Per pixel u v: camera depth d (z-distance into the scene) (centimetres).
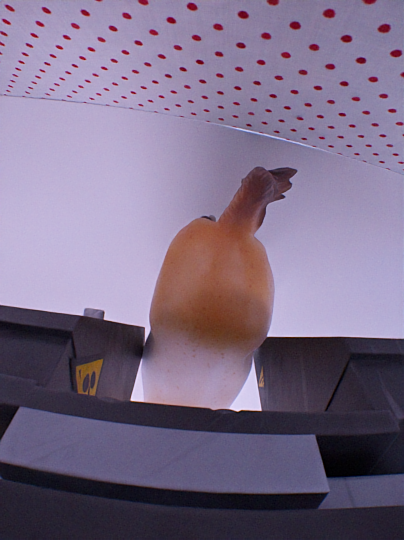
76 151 24.3
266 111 19.2
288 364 9.4
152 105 22.4
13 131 24.6
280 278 23.7
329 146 22.0
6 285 25.4
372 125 16.8
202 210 23.9
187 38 13.1
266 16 10.5
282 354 10.1
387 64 11.2
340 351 6.1
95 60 16.6
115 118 23.9
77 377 5.9
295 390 8.4
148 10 11.5
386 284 23.2
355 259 23.2
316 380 7.1
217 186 23.7
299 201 23.3
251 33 11.8
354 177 22.9
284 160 23.2
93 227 24.6
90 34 13.9
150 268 24.4
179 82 17.9
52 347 5.3
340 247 23.3
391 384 5.1
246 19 11.0
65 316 5.9
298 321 23.8
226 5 10.4
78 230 24.7
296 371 8.6
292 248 23.6
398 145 18.1
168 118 23.7
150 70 17.0
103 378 7.8
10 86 22.4
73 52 16.0
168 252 12.9
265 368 12.2
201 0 10.4
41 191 24.7
